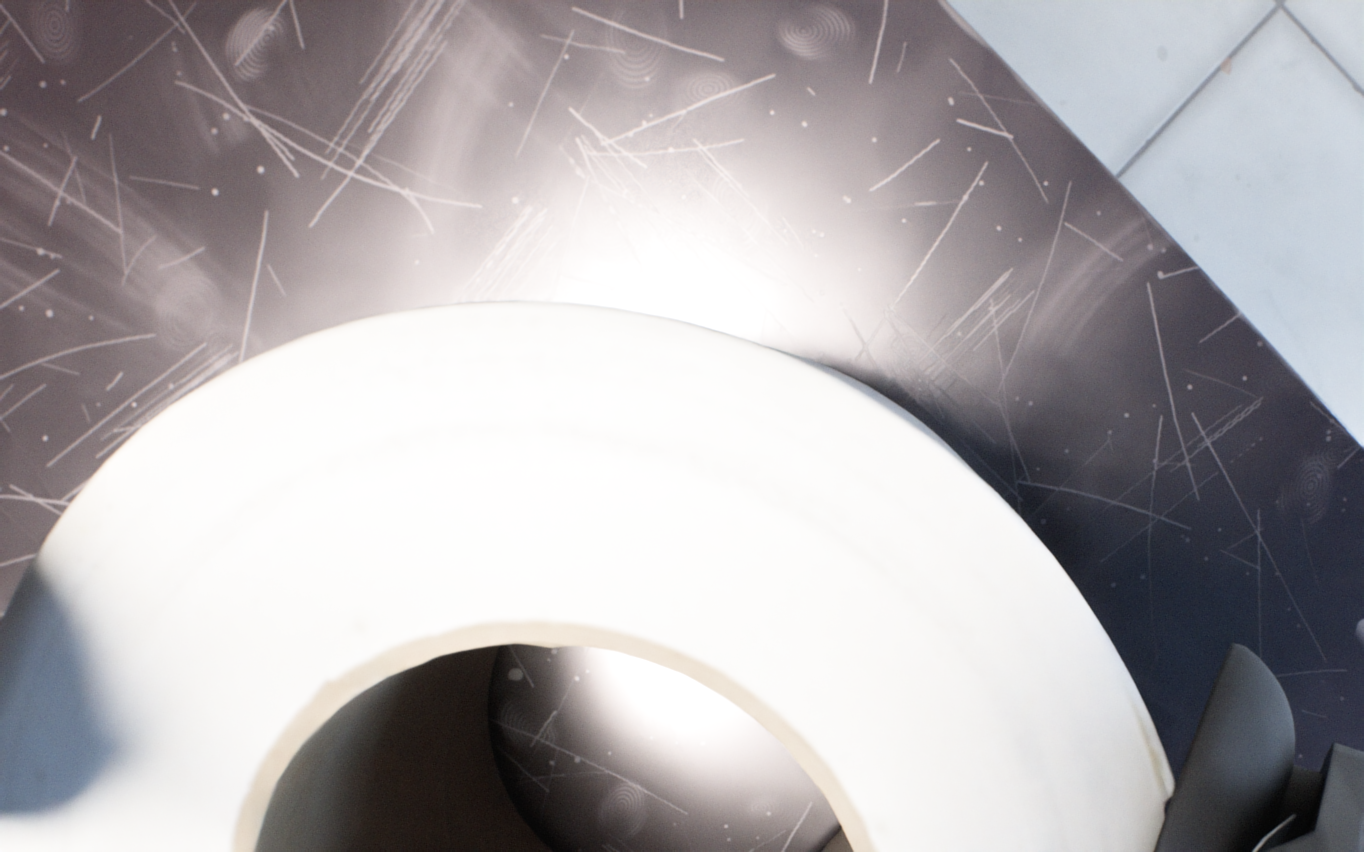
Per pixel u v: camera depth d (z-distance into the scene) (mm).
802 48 225
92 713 143
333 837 176
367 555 140
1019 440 246
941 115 229
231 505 138
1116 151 930
